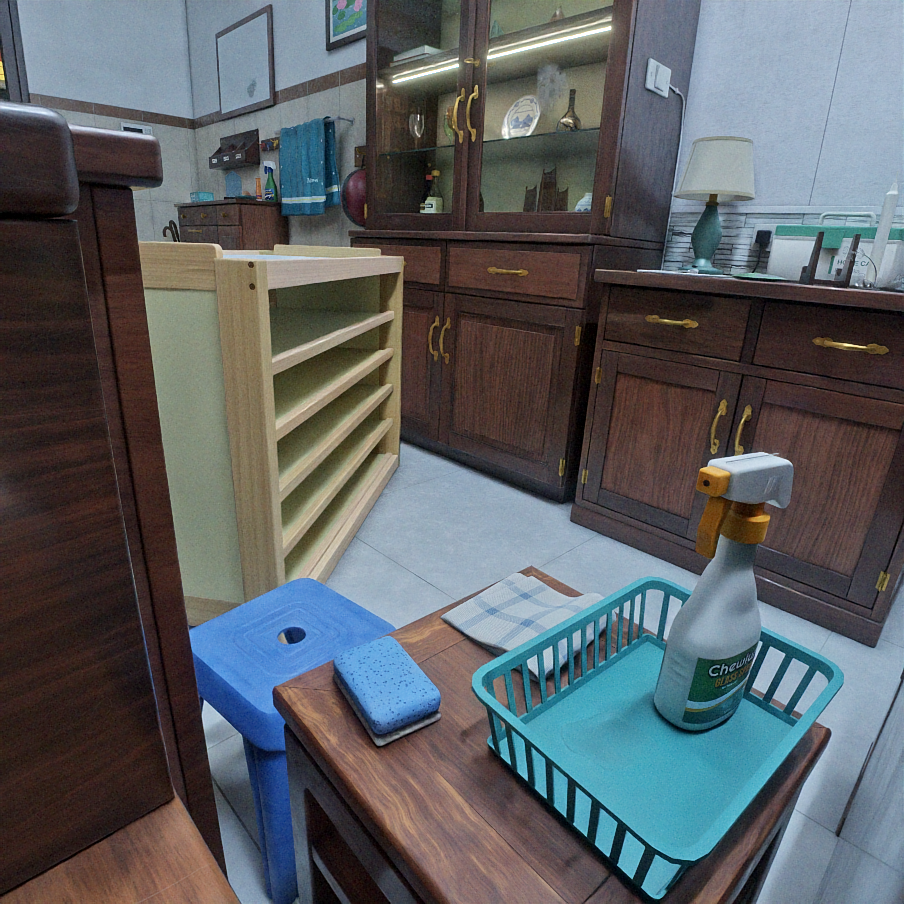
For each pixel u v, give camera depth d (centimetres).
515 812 37.7
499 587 62.7
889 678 108.7
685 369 135.1
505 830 36.5
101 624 20.3
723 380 129.2
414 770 40.5
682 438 139.9
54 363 17.1
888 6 127.4
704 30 156.7
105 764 21.9
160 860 22.1
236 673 67.1
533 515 171.8
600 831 36.3
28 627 18.6
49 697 19.7
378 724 41.6
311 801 49.2
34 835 20.6
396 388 194.0
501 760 41.7
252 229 319.9
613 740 43.5
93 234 30.8
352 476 182.0
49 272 16.4
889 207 106.1
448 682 49.2
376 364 168.9
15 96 326.9
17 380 16.6
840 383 112.6
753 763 41.8
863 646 118.0
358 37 256.8
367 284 183.7
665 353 137.8
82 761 21.2
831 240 127.3
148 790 23.6
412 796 38.5
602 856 35.1
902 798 21.7
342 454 163.8
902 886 14.0
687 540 143.8
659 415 143.0
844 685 106.5
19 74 325.3
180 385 94.3
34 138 15.0
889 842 20.0
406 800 38.2
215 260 85.0
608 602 50.4
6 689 18.6
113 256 31.6
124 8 348.7
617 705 47.0
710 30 155.6
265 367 90.4
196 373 93.2
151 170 30.7
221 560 105.2
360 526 159.8
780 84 146.7
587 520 164.2
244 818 76.4
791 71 144.3
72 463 18.3
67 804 21.2
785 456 123.6
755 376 124.8
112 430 34.3
